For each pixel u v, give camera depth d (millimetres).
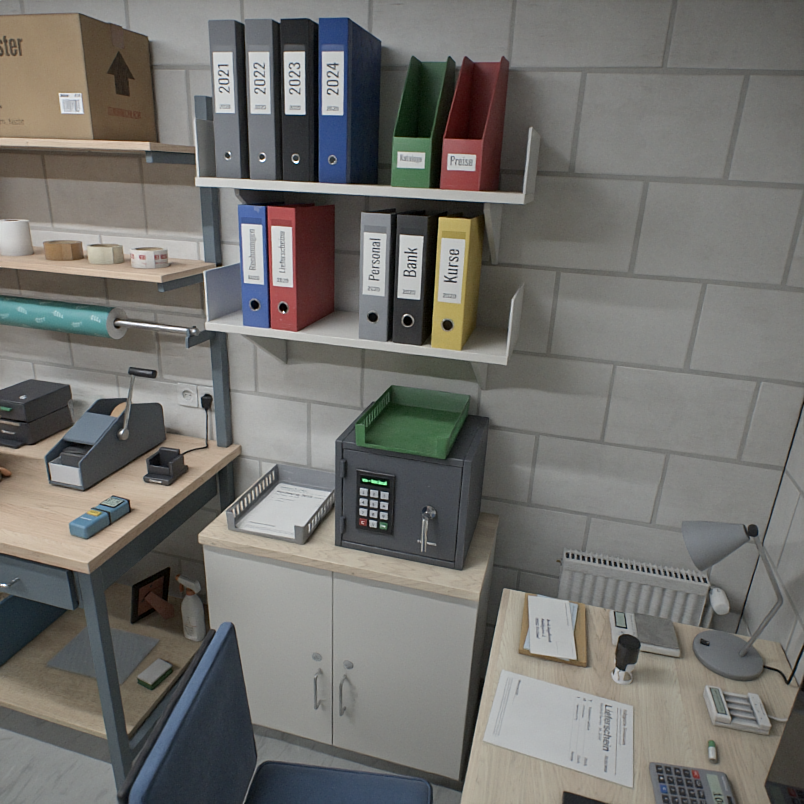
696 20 1438
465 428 1792
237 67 1483
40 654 2152
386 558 1746
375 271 1529
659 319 1681
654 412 1766
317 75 1485
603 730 1295
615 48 1500
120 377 2234
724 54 1446
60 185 2038
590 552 1965
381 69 1660
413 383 1935
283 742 2075
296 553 1749
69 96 1592
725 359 1668
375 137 1664
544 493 1939
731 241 1572
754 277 1585
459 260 1465
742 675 1440
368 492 1694
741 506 1789
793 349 1616
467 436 1737
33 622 2204
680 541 1873
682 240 1601
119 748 1771
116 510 1674
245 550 1786
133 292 2099
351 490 1716
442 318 1524
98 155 1967
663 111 1517
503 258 1736
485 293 1783
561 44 1527
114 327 1941
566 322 1750
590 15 1491
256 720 2039
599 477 1874
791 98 1439
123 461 1967
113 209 2015
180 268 1805
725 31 1431
